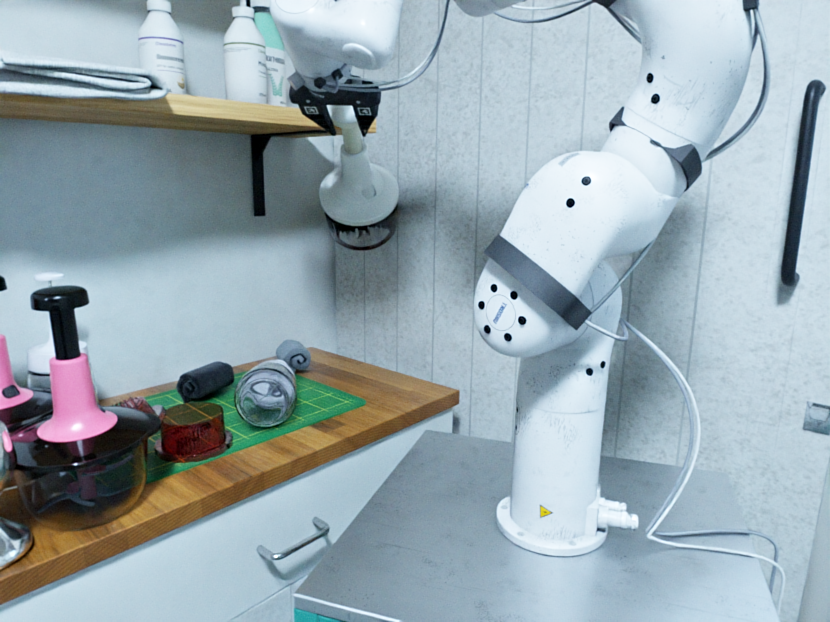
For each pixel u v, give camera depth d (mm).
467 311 1144
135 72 720
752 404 834
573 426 603
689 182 520
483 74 1040
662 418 924
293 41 692
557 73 950
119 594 655
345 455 900
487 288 547
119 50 956
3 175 861
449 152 1114
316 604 548
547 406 604
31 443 617
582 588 568
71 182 933
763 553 853
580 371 596
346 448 888
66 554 596
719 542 643
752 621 523
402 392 1077
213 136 1106
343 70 765
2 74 630
